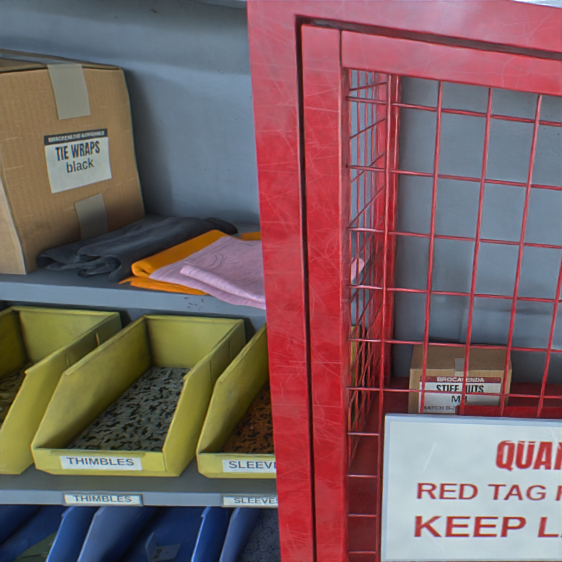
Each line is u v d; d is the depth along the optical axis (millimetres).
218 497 642
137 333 769
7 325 750
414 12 326
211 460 630
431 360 792
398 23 327
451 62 338
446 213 794
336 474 447
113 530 755
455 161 767
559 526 502
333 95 338
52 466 610
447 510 479
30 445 641
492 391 802
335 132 346
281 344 397
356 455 704
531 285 853
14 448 618
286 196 358
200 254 593
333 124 344
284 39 323
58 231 577
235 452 686
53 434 628
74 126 588
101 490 624
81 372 664
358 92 556
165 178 732
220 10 666
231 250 608
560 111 758
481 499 479
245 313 560
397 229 795
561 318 882
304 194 365
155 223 656
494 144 765
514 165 779
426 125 744
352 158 750
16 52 621
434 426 444
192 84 693
